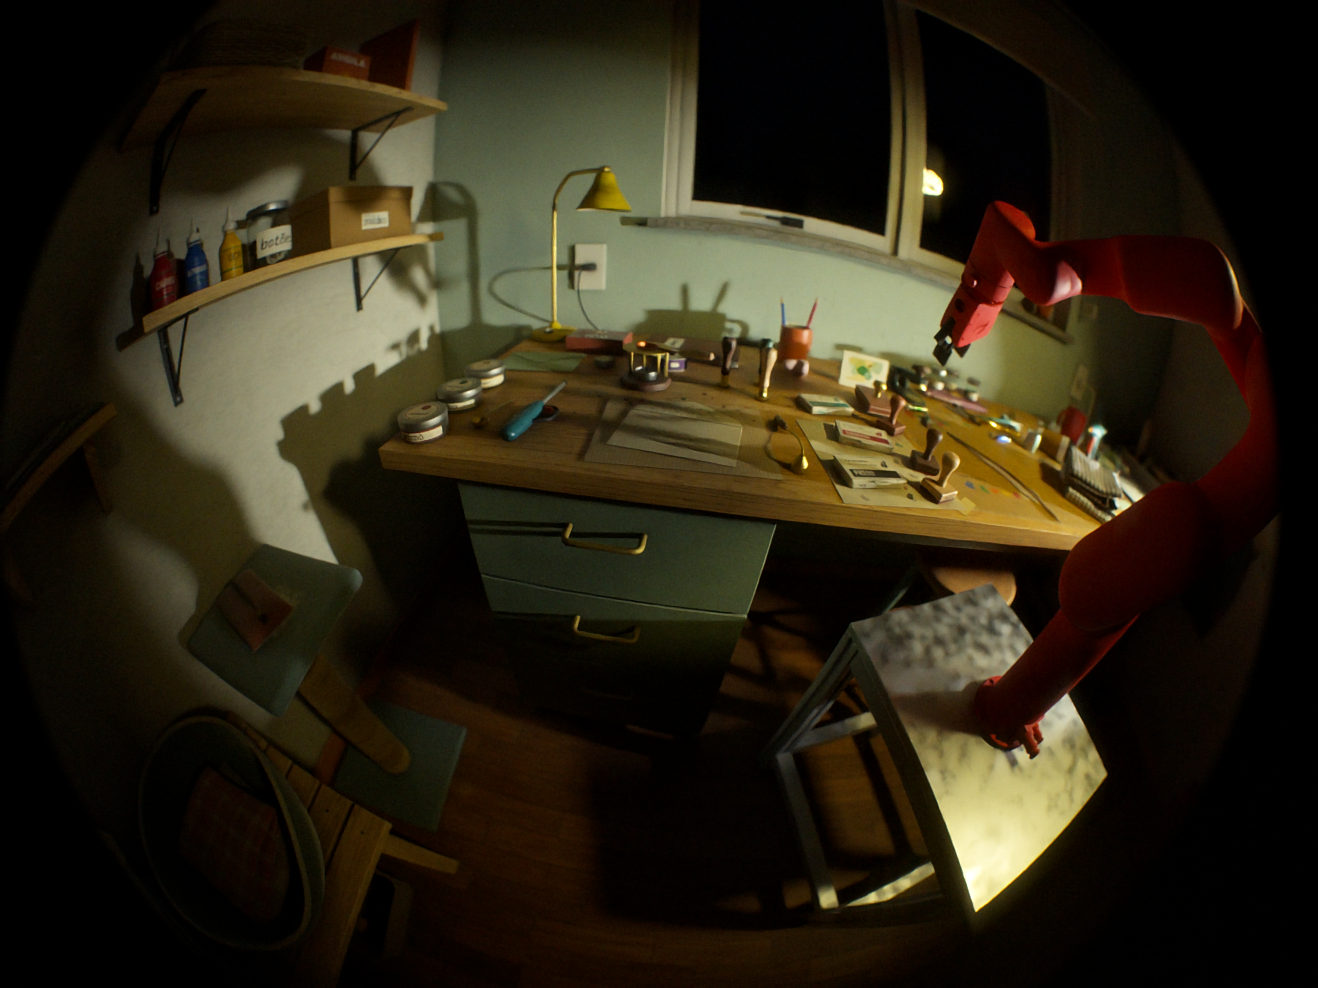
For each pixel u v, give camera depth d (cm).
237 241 28.7
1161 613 53.9
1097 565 19.5
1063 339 72.2
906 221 79.0
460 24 53.4
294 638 39.9
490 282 101.0
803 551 133.9
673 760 84.9
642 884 58.1
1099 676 76.8
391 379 93.4
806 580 136.5
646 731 91.6
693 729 82.5
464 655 106.0
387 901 42.0
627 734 90.7
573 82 67.2
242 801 25.2
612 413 61.0
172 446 33.9
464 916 45.8
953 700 39.6
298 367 61.3
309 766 60.2
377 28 34.9
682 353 65.3
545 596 63.2
